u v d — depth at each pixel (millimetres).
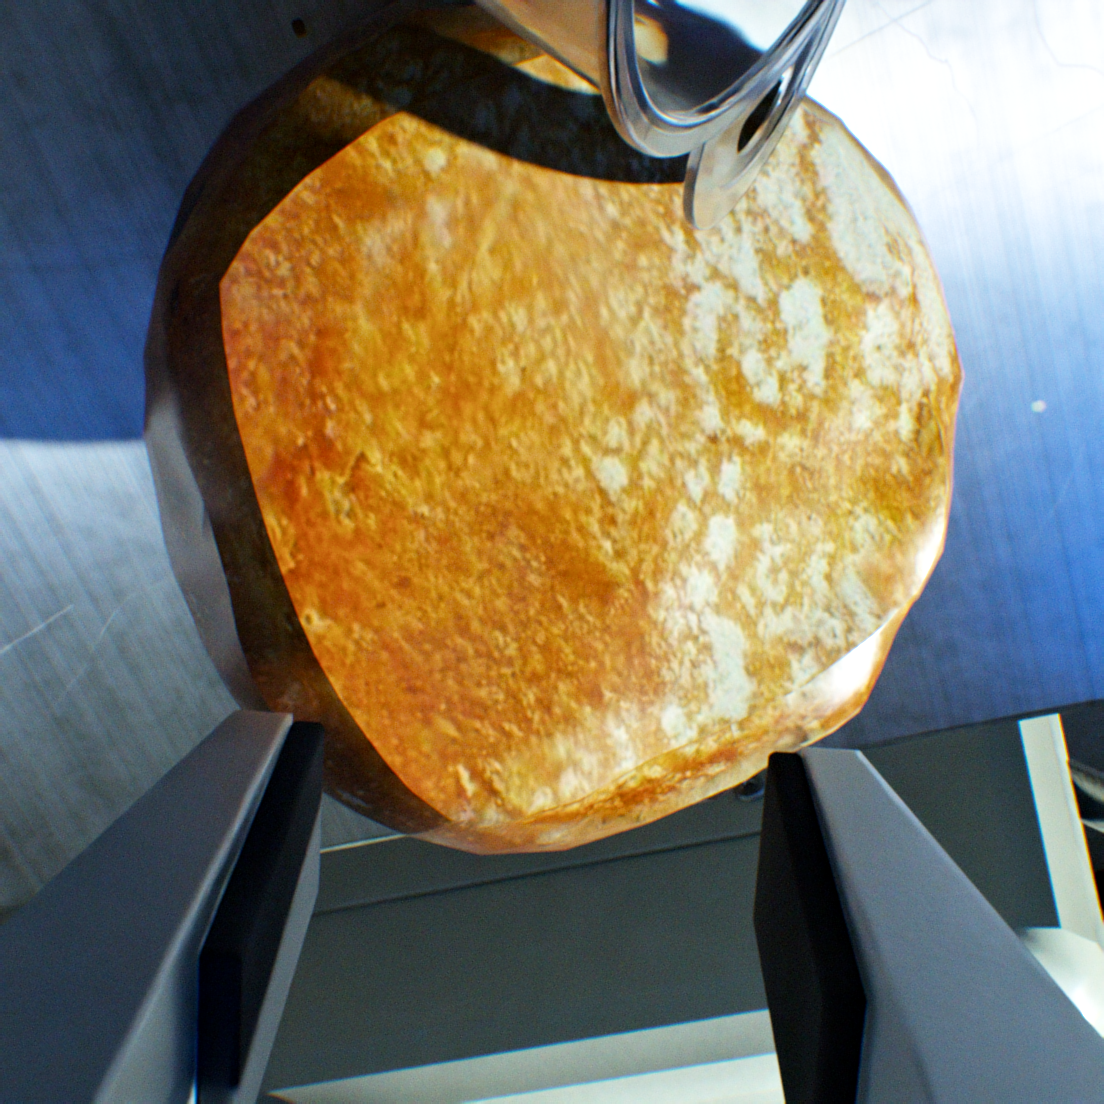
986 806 484
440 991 489
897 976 94
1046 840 475
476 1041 476
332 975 504
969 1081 84
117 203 292
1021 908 458
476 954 495
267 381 227
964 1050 86
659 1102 467
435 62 233
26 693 347
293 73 235
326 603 230
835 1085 98
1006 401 305
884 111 279
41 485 322
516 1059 471
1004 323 297
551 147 236
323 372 229
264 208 226
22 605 336
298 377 228
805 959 105
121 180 290
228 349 225
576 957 485
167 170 289
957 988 93
